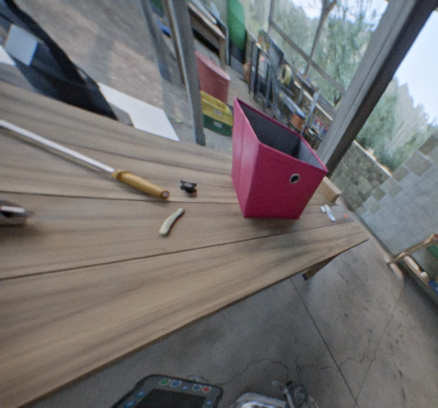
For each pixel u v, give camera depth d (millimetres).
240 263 408
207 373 755
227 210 496
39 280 243
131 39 2434
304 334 1117
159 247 333
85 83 562
